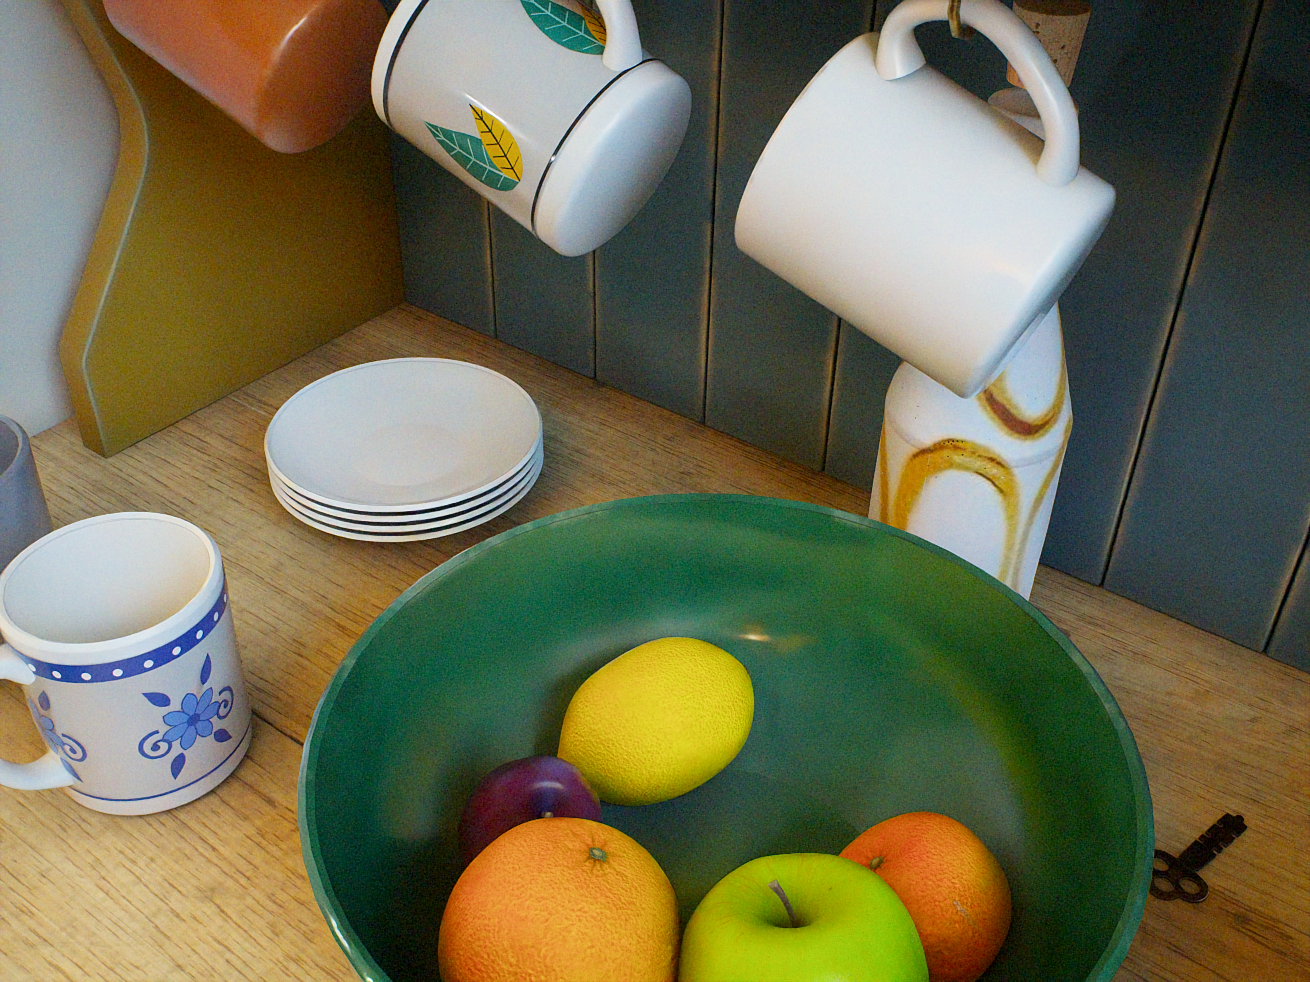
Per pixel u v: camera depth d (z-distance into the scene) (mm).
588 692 510
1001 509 551
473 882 403
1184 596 635
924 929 429
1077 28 464
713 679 506
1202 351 573
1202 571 623
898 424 554
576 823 420
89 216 729
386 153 819
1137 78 536
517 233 787
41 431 754
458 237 819
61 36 680
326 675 603
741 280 704
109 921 498
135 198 689
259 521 692
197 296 742
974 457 536
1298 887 521
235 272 758
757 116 650
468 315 848
